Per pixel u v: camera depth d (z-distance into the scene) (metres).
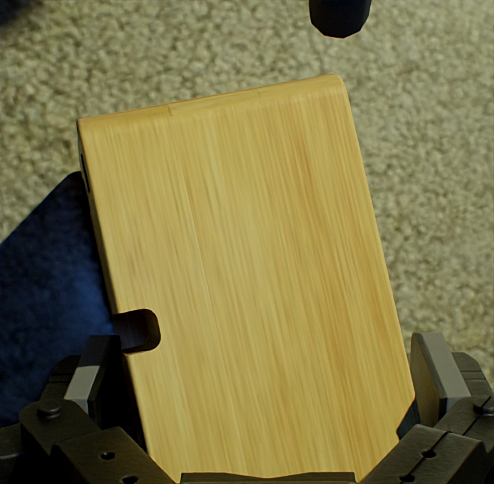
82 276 0.257
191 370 0.200
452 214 0.275
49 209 0.257
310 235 0.206
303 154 0.207
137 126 0.202
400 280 0.271
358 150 0.209
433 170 0.275
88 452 0.166
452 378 0.205
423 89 0.277
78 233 0.258
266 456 0.201
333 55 0.273
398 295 0.271
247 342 0.202
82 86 0.261
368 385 0.205
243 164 0.205
